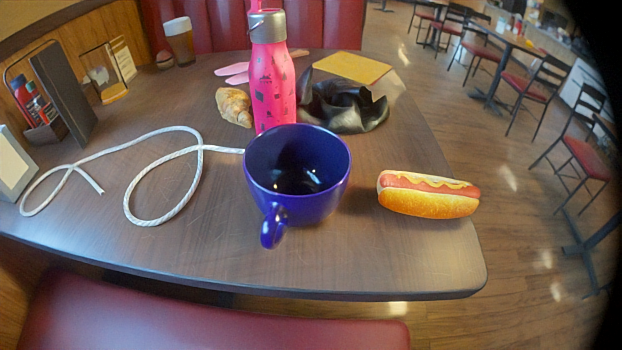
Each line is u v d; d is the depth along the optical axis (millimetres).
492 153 1396
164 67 689
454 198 254
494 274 885
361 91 436
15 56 433
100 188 370
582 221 916
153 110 528
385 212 303
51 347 447
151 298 563
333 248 280
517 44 1132
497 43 3358
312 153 317
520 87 1243
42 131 481
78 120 453
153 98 572
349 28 924
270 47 261
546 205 1060
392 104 465
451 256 253
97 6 694
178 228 314
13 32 395
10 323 461
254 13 234
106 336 481
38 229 333
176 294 1004
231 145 411
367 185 334
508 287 827
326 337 476
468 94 1908
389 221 294
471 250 253
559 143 1452
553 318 655
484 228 1045
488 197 1164
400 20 4099
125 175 392
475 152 1410
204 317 525
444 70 2325
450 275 239
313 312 920
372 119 405
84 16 655
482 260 242
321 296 258
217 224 314
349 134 407
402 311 873
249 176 245
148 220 327
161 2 909
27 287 554
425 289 235
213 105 505
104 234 317
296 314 921
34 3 424
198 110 499
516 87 1285
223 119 465
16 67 449
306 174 335
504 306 780
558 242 887
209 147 395
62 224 336
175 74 661
